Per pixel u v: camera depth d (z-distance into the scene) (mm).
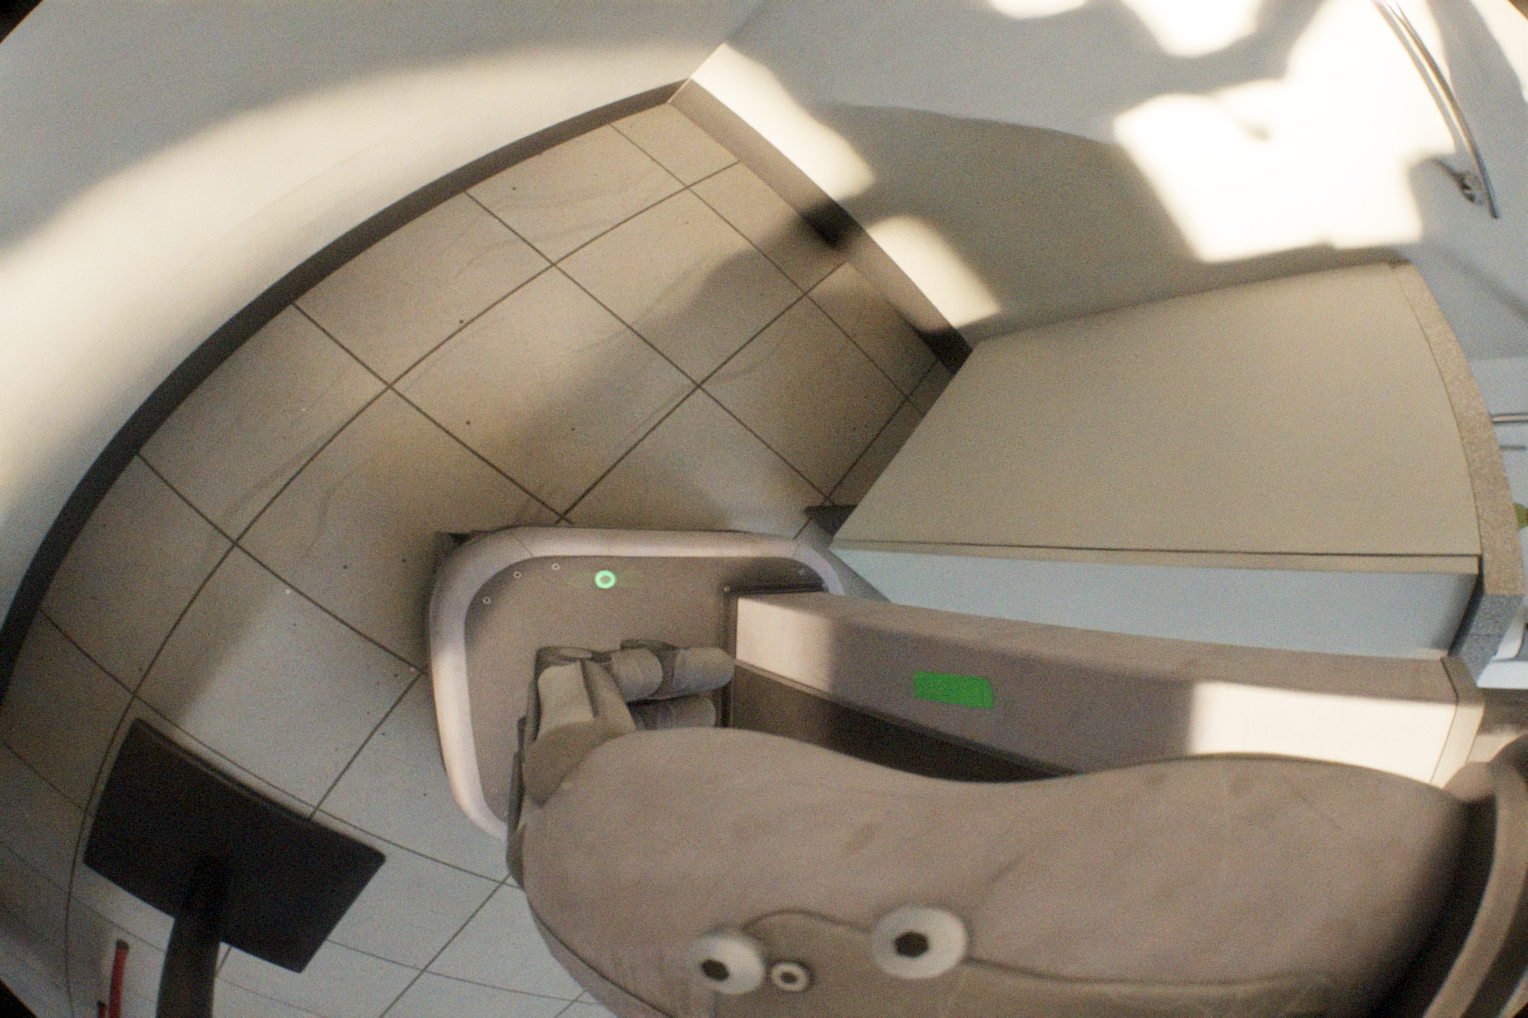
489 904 621
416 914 555
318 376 555
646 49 523
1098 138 538
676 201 816
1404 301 359
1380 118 241
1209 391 525
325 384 561
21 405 173
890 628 398
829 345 975
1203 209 542
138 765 354
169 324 323
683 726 118
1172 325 654
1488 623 191
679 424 824
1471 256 284
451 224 631
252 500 513
